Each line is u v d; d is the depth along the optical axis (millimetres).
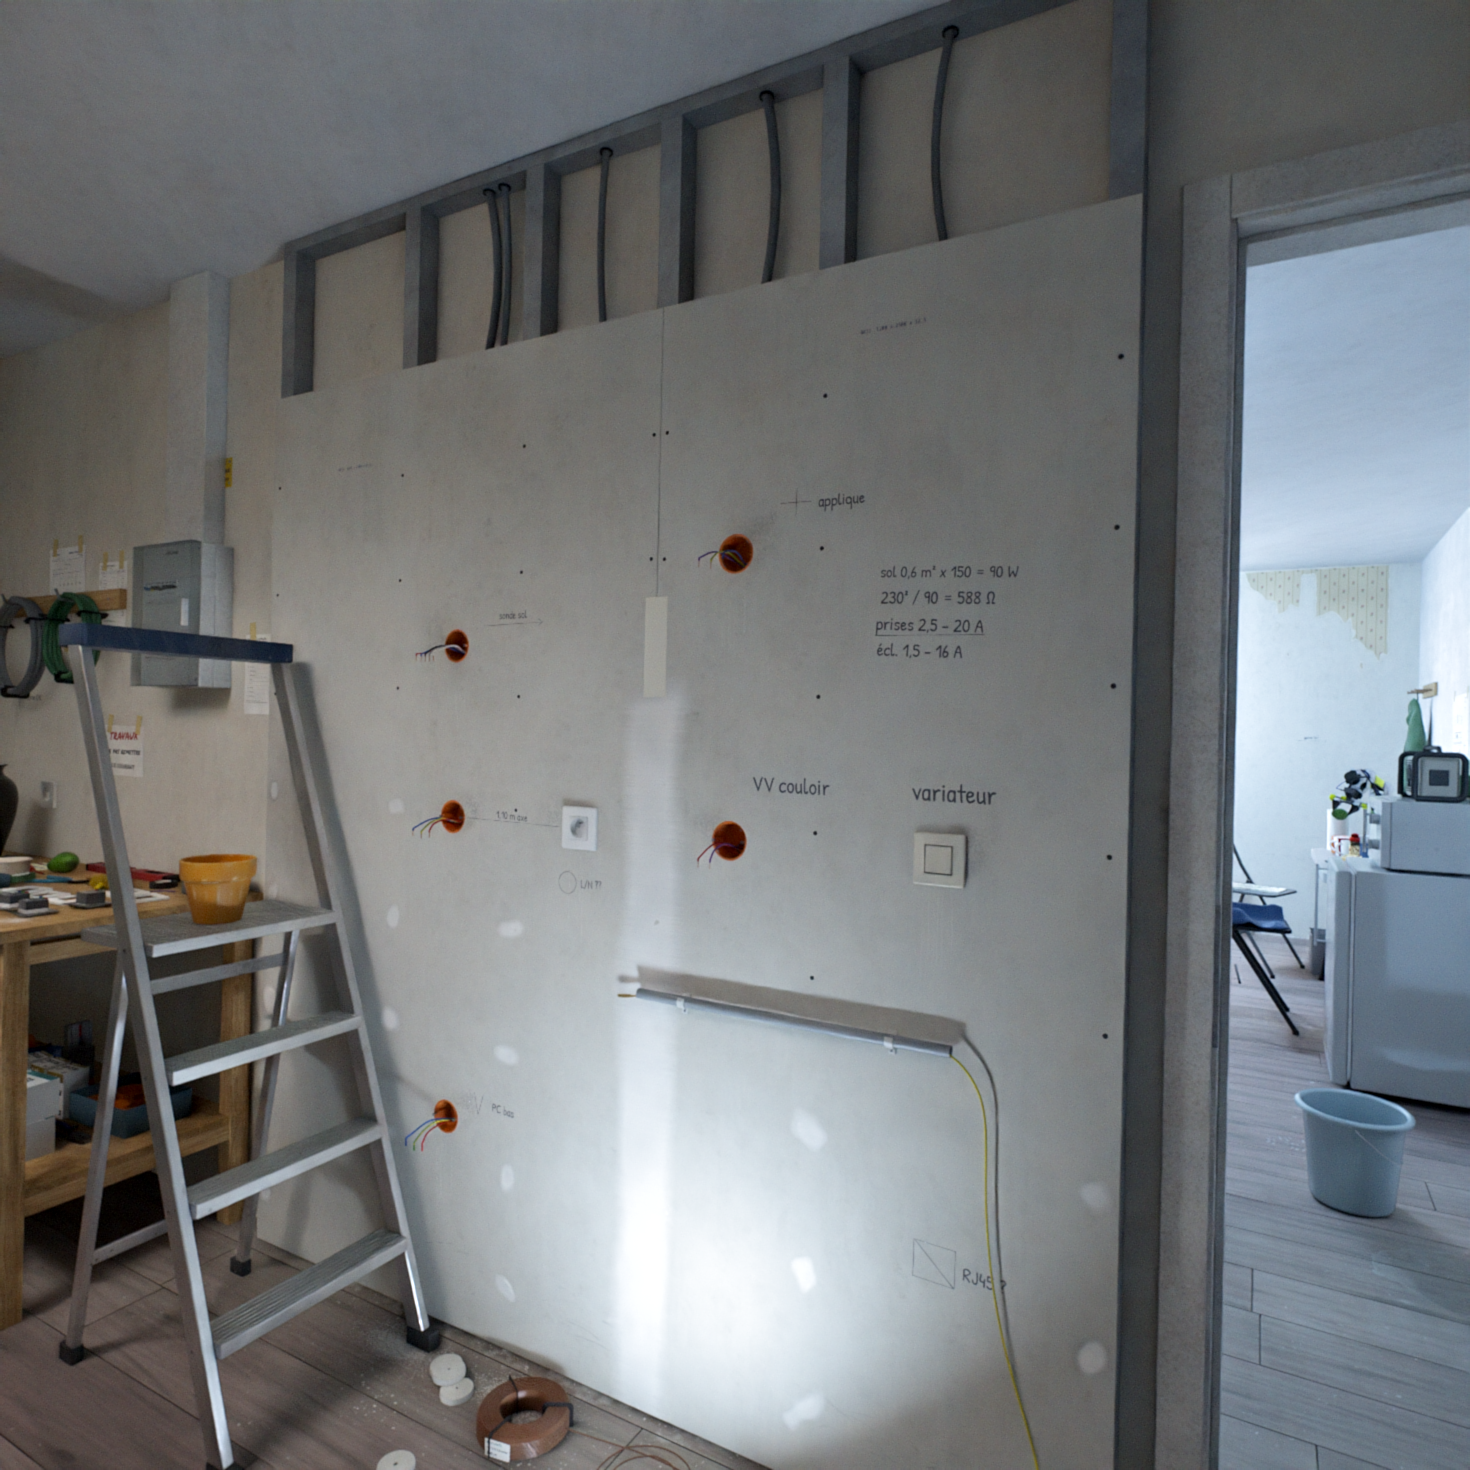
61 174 2091
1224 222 1380
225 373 2559
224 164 2040
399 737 2126
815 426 1632
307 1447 1686
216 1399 1609
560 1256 1885
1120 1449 1441
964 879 1492
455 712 2042
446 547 2061
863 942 1579
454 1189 2028
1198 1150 1383
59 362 2998
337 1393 1824
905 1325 1536
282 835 2323
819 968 1617
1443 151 1254
